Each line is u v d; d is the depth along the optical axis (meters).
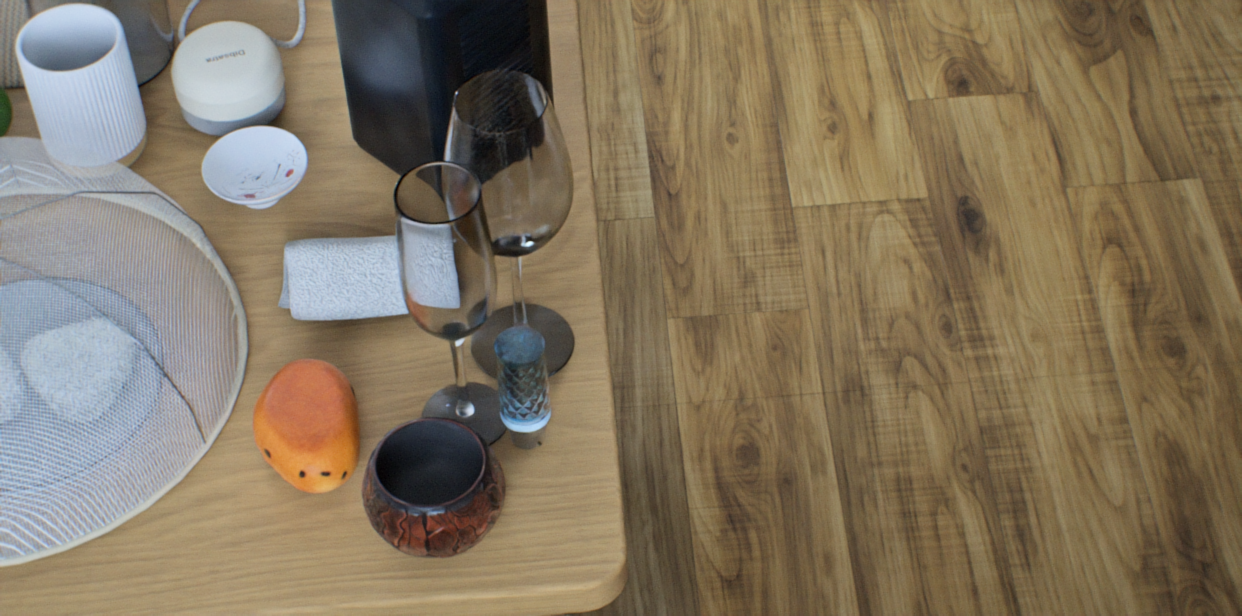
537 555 1.495
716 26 2.846
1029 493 2.378
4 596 1.487
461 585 1.482
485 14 1.586
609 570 1.486
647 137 2.726
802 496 2.384
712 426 2.446
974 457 2.410
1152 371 2.477
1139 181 2.657
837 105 2.751
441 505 1.449
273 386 1.536
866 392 2.470
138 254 1.675
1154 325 2.518
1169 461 2.399
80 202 1.710
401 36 1.585
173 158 1.737
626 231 2.630
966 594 2.301
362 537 1.508
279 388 1.534
